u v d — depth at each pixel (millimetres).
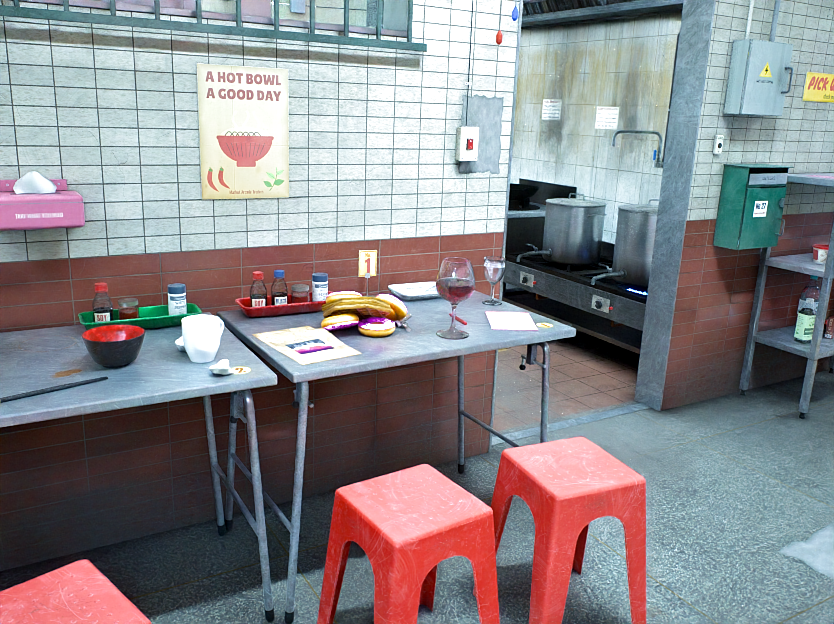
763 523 2548
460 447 2773
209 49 2076
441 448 2866
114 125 2000
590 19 4815
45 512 2159
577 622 2014
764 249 3539
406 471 1842
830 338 3625
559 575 1796
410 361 1907
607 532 2456
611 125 4764
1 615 1283
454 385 2822
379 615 1601
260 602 2045
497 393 3629
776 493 2758
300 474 1856
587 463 1929
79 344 1886
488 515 1679
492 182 2680
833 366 4097
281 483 2540
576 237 4442
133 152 2041
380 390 2654
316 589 2109
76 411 1519
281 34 2126
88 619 1282
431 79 2453
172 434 2298
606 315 3988
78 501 2200
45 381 1633
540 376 3888
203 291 2237
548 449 1997
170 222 2138
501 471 1983
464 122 2557
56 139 1938
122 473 2248
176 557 2230
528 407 3472
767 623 2041
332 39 2206
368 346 1959
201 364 1777
